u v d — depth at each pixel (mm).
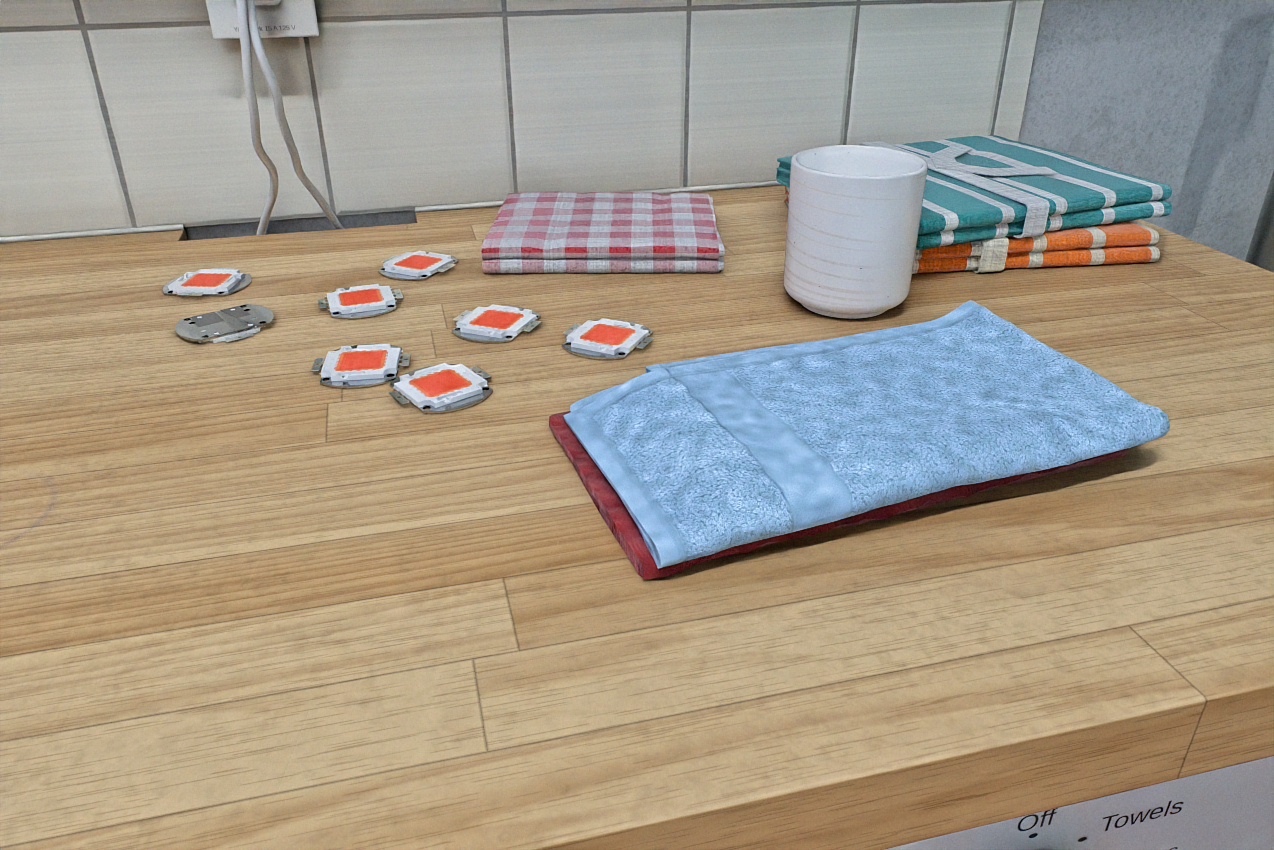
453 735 298
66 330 582
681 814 272
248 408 491
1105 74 911
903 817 298
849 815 291
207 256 702
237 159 747
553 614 348
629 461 409
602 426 438
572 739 296
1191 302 613
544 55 769
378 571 371
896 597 356
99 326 587
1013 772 302
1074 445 408
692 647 332
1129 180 699
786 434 407
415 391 498
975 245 652
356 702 310
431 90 760
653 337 568
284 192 767
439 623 344
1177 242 720
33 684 318
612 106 801
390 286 646
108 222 745
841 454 392
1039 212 644
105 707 309
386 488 423
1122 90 924
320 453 450
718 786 280
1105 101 925
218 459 446
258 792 279
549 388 509
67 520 402
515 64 766
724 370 463
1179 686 315
